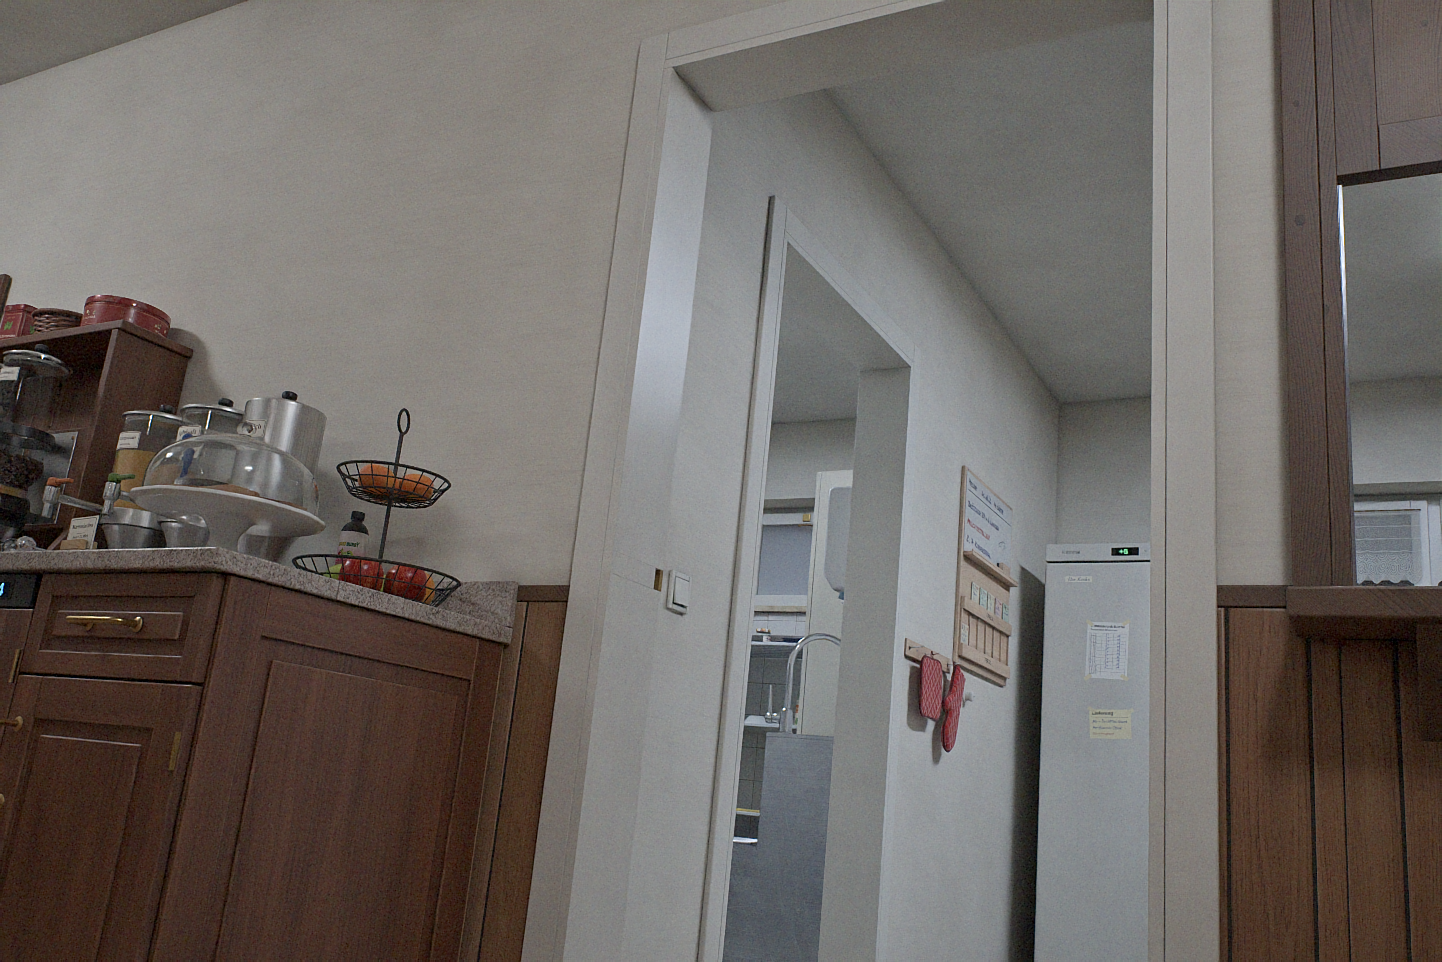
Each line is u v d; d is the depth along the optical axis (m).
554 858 2.022
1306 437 1.602
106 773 1.678
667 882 2.471
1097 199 3.769
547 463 2.283
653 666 2.459
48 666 1.804
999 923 4.427
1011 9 2.120
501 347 2.423
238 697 1.694
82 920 1.621
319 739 1.819
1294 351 1.639
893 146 3.591
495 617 2.215
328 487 2.554
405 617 1.975
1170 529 1.687
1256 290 1.735
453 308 2.520
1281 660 1.584
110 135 3.365
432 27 2.807
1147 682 4.429
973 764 4.239
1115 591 4.573
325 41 2.996
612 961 2.083
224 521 1.905
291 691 1.777
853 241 3.479
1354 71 1.720
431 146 2.694
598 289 2.341
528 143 2.546
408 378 2.528
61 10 3.342
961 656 4.126
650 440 2.259
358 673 1.899
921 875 3.747
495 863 2.088
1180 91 1.857
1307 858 1.509
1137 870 4.275
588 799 2.042
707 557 2.669
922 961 3.724
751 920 3.712
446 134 2.681
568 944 1.977
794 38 2.260
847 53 2.288
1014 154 3.568
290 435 2.366
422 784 2.004
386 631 1.946
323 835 1.818
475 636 2.131
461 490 2.370
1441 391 4.808
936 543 3.996
